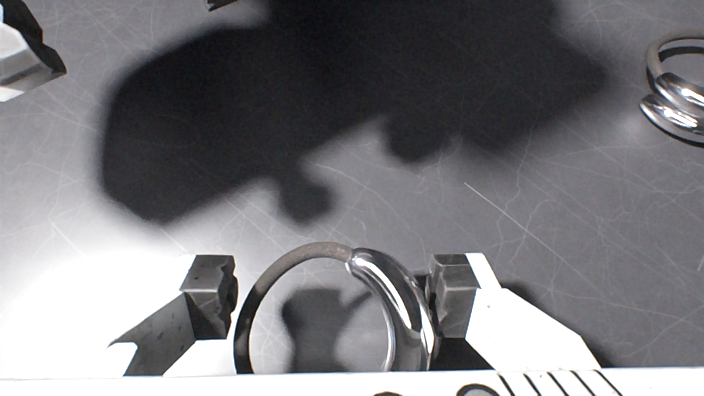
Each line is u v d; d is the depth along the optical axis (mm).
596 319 155
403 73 194
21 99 188
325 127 183
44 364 149
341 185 174
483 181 174
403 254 163
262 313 155
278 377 71
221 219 168
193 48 199
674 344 152
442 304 106
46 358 150
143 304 95
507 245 165
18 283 159
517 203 171
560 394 68
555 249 164
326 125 184
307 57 197
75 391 67
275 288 159
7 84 82
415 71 194
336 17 206
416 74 194
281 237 166
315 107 187
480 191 173
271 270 114
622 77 193
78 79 192
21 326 153
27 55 80
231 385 69
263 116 185
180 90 190
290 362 149
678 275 161
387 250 164
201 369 148
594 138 182
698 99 163
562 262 162
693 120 171
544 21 205
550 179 175
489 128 183
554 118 185
